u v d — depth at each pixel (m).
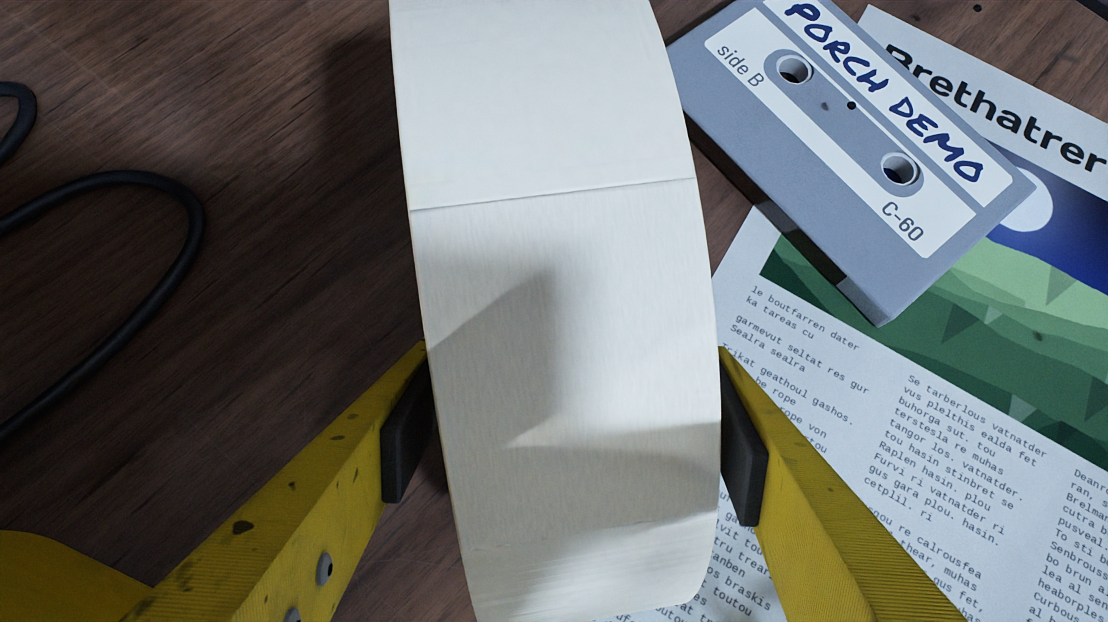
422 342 0.094
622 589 0.087
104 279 0.179
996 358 0.186
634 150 0.072
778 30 0.206
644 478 0.075
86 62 0.200
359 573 0.160
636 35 0.077
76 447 0.165
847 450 0.175
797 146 0.193
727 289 0.188
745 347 0.183
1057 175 0.206
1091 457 0.178
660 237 0.071
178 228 0.185
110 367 0.172
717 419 0.074
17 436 0.165
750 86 0.199
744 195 0.198
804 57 0.203
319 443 0.063
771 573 0.066
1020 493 0.174
